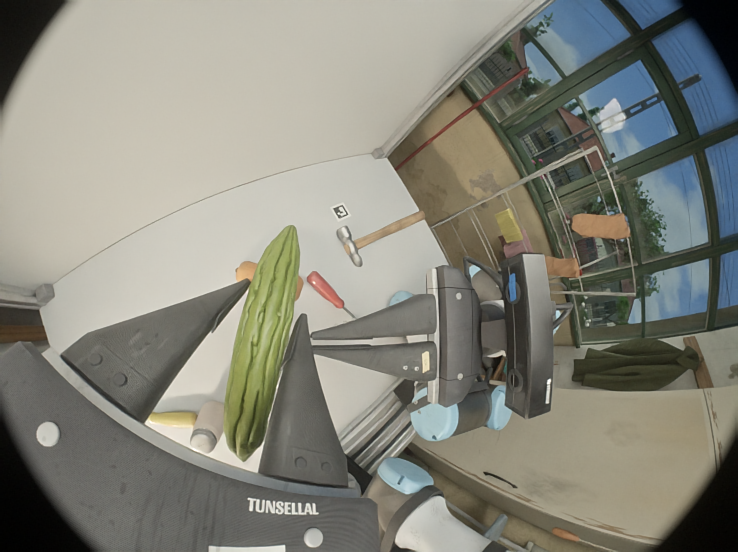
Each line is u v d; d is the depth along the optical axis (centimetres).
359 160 56.9
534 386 9.8
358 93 30.9
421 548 9.4
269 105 23.4
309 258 42.5
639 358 48.3
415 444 81.8
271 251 13.6
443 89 36.6
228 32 10.1
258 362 10.2
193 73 11.8
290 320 12.8
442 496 16.1
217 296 8.9
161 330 5.2
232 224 35.3
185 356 5.6
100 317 17.1
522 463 44.1
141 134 12.8
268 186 41.0
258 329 10.9
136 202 19.7
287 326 12.5
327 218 46.9
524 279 11.8
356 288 46.5
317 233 44.8
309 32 15.0
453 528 10.5
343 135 42.9
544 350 10.4
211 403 24.2
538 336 10.7
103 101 6.3
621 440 24.4
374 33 18.6
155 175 19.3
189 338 6.0
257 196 39.2
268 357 10.7
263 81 18.8
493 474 45.2
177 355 5.1
